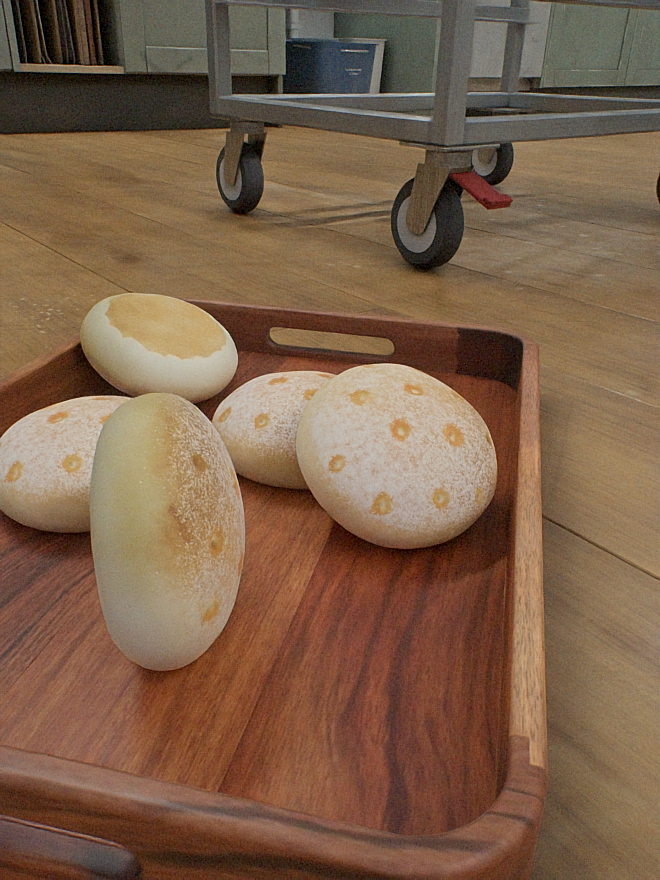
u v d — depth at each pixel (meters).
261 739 0.252
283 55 2.406
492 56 2.941
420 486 0.328
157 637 0.236
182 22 2.187
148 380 0.453
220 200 1.239
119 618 0.234
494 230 1.073
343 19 3.089
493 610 0.314
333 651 0.290
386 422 0.337
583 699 0.285
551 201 1.304
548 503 0.410
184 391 0.462
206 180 1.429
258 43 2.349
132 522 0.225
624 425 0.502
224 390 0.514
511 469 0.423
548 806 0.244
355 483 0.327
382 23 2.929
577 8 3.139
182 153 1.798
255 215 1.132
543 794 0.196
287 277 0.819
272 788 0.236
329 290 0.777
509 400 0.511
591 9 3.191
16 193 1.238
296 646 0.292
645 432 0.493
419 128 0.771
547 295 0.779
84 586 0.322
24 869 0.210
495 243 0.996
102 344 0.457
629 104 1.214
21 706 0.263
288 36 3.041
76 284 0.772
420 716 0.263
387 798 0.234
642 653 0.308
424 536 0.334
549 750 0.264
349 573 0.334
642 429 0.497
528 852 0.192
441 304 0.742
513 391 0.525
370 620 0.307
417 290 0.785
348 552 0.349
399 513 0.327
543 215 1.185
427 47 2.785
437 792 0.236
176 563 0.230
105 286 0.769
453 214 0.807
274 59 2.392
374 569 0.337
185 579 0.233
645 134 2.540
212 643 0.271
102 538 0.228
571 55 3.219
